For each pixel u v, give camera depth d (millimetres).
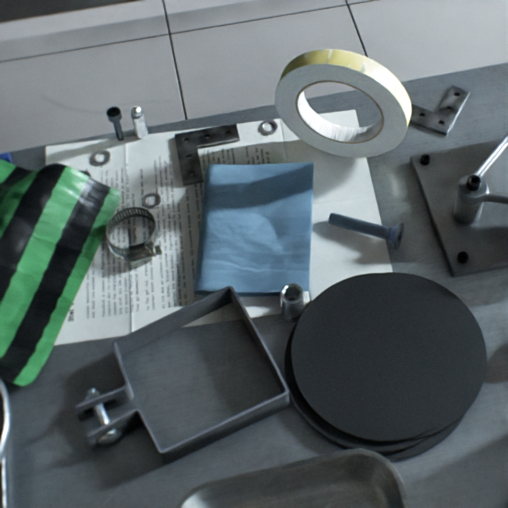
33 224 778
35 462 681
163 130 871
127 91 2108
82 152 854
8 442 639
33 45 2193
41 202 783
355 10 2271
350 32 2225
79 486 671
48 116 2061
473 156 842
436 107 890
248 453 686
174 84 2122
